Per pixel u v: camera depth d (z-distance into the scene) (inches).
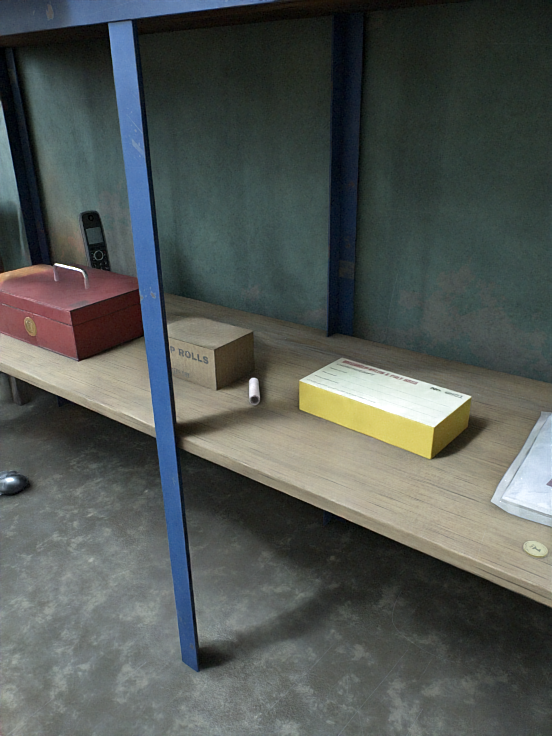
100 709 34.89
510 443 29.36
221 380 35.21
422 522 24.09
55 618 41.04
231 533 48.69
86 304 38.90
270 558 45.99
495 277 35.69
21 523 50.28
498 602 41.67
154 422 30.66
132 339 42.54
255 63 40.42
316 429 30.89
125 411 33.01
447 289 37.76
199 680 36.51
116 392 35.15
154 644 38.96
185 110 45.32
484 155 33.72
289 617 40.78
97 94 50.35
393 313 40.65
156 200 50.46
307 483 26.63
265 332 43.59
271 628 39.97
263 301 47.22
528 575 21.37
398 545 47.07
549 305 34.38
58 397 68.62
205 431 30.90
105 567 45.41
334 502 25.47
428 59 33.76
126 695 35.67
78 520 50.51
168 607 41.76
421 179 36.36
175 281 52.50
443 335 38.99
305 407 32.48
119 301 40.82
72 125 53.60
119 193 52.93
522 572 21.50
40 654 38.41
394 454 28.64
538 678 36.24
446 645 38.51
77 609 41.73
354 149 37.76
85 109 51.86
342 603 41.82
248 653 38.21
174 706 34.98
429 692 35.52
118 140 50.72
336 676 36.60
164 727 33.83
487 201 34.47
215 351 34.15
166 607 41.76
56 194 58.43
